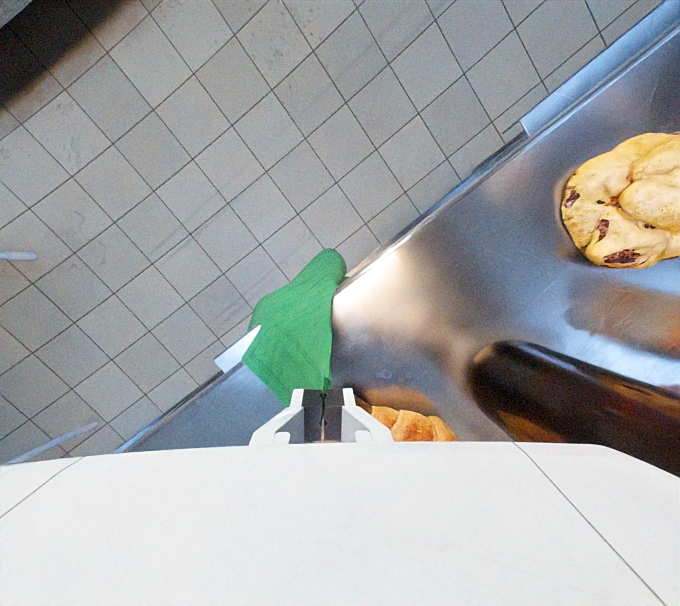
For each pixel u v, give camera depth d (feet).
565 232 0.658
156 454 0.249
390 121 3.240
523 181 0.642
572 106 0.636
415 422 0.628
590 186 0.605
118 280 3.451
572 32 3.164
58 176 3.293
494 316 0.683
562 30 3.159
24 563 0.175
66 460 0.247
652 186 0.564
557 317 0.685
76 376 3.606
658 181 0.563
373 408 0.669
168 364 3.601
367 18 3.111
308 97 3.199
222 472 0.226
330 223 3.383
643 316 0.687
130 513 0.197
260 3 3.086
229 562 0.167
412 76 3.185
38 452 3.255
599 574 0.172
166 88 3.180
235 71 3.161
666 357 0.700
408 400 0.711
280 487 0.213
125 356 3.579
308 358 0.549
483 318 0.684
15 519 0.199
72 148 3.256
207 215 3.357
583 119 0.628
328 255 1.316
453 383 0.706
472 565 0.169
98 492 0.213
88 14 3.099
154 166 3.281
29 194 3.317
